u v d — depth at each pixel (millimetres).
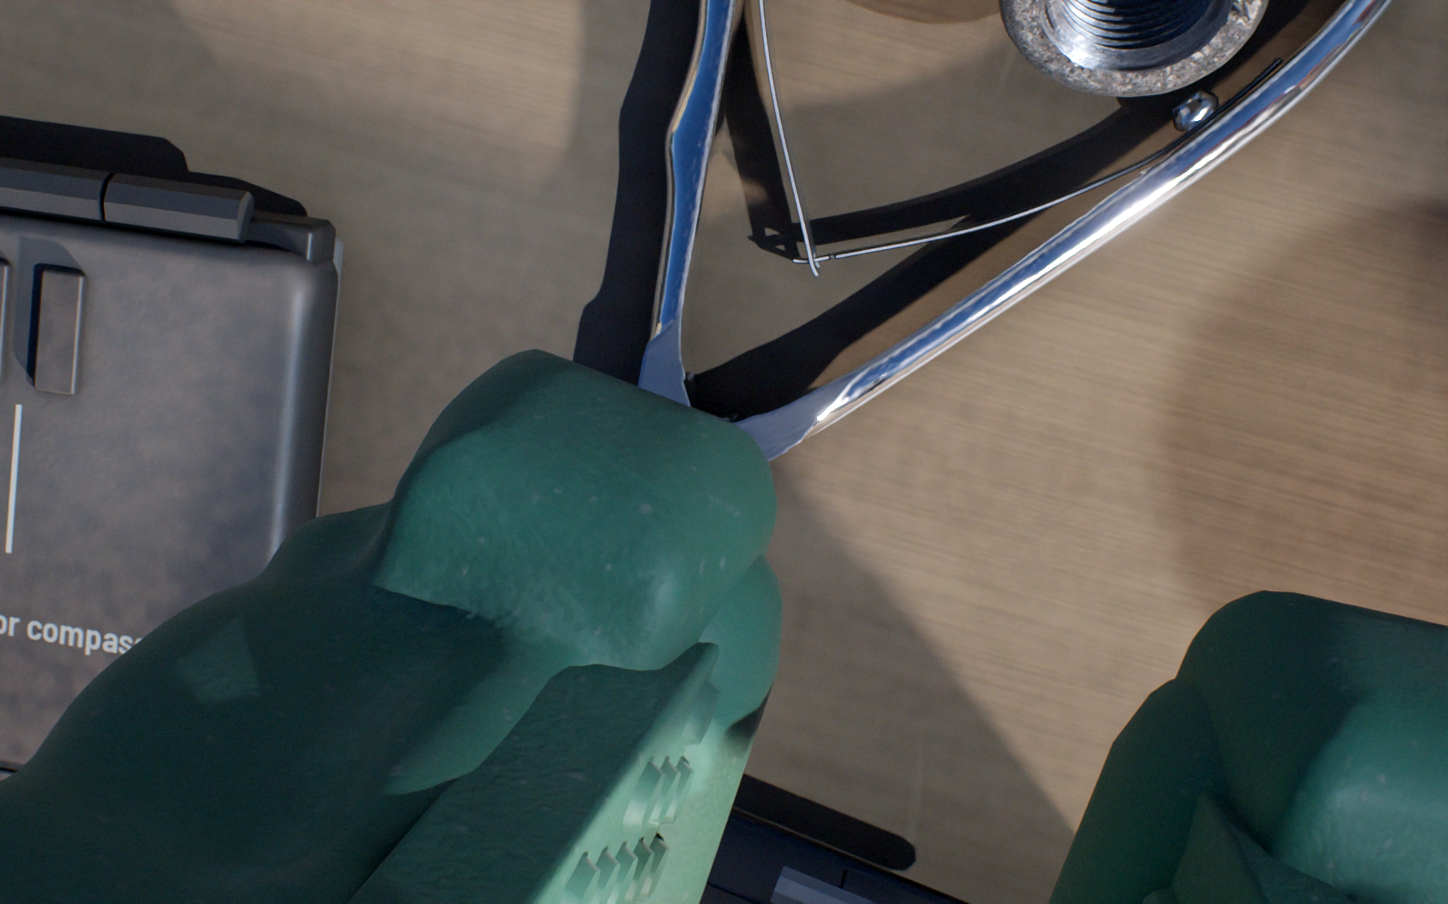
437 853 88
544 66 277
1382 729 104
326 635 102
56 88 287
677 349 272
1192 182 263
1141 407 273
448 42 279
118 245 272
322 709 97
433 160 281
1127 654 278
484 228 282
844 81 272
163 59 284
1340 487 271
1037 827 283
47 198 272
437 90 280
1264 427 271
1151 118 268
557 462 105
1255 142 267
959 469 277
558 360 112
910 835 285
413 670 101
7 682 282
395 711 96
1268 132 266
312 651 100
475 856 88
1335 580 273
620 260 280
